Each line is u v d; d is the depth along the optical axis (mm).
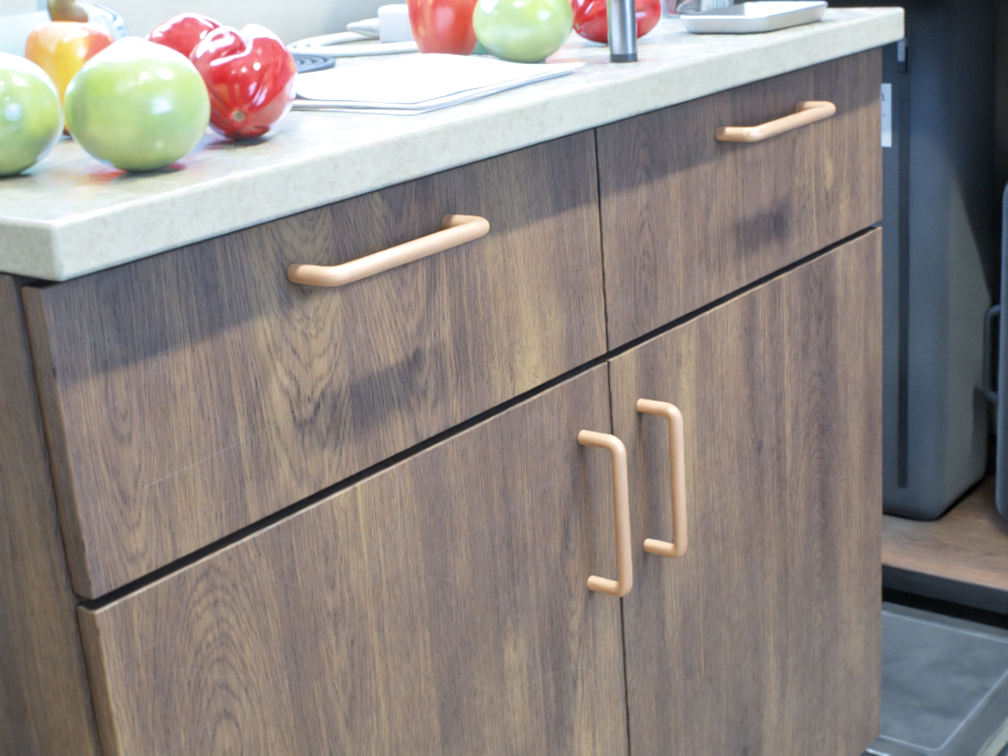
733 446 1358
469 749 1107
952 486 2274
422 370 1011
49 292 773
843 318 1500
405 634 1033
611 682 1249
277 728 946
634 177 1178
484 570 1093
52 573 831
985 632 2023
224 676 905
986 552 2169
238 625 909
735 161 1296
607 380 1186
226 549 894
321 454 946
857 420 1557
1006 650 1973
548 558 1154
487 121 995
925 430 2221
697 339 1285
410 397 1005
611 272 1170
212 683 898
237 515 896
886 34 1444
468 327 1043
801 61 1319
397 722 1038
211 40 930
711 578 1358
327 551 961
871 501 1612
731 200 1299
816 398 1476
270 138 952
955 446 2262
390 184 932
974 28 2116
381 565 1004
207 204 819
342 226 934
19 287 780
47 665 862
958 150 2126
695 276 1269
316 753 978
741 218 1317
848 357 1521
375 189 923
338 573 972
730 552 1380
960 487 2300
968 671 1930
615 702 1258
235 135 928
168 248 803
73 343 789
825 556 1540
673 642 1320
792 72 1355
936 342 2180
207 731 900
